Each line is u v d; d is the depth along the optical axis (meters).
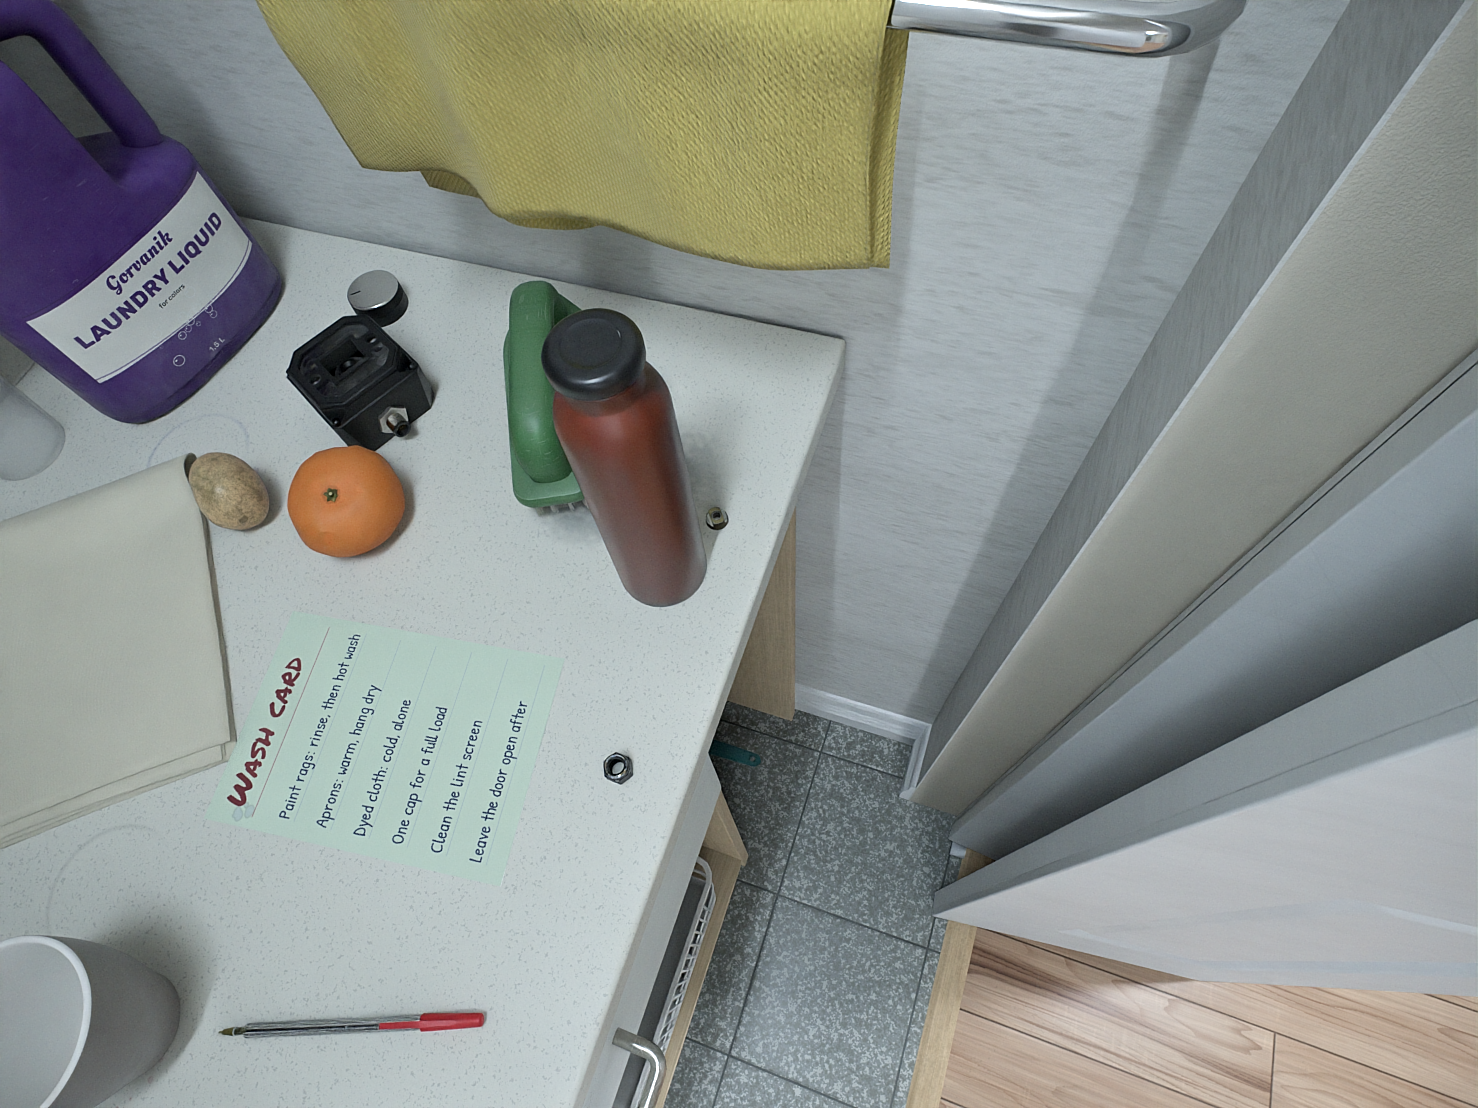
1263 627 0.441
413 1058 0.399
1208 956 0.893
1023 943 1.197
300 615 0.505
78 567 0.531
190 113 0.589
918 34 0.371
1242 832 0.407
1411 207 0.271
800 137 0.333
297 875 0.441
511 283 0.608
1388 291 0.298
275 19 0.374
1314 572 0.386
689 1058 1.175
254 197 0.652
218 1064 0.406
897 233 0.473
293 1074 0.401
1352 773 0.301
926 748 1.226
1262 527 0.436
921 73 0.387
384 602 0.506
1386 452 0.333
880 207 0.382
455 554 0.515
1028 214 0.433
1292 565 0.389
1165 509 0.451
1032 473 0.627
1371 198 0.272
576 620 0.489
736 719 1.377
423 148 0.421
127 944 0.434
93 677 0.497
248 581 0.522
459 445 0.550
